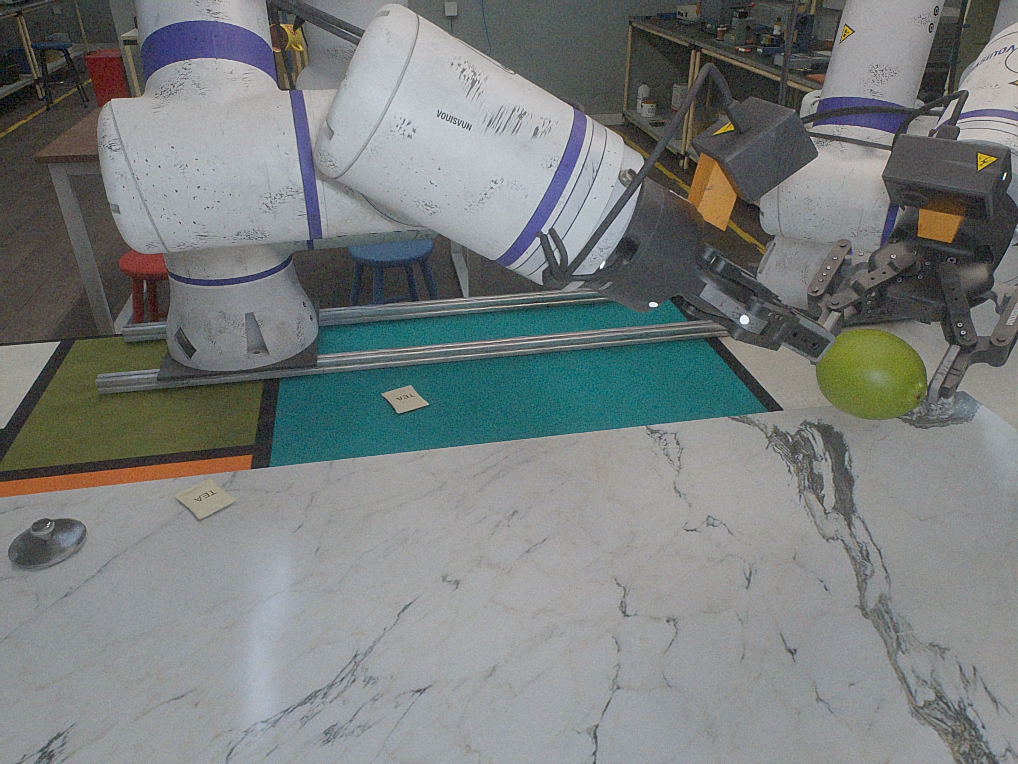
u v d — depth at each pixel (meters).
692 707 0.612
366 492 0.841
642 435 0.932
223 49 0.511
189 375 1.009
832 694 0.622
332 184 0.514
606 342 1.121
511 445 0.915
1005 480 0.857
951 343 0.554
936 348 1.119
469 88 0.409
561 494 0.837
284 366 1.028
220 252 0.959
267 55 0.540
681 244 0.461
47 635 0.676
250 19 0.530
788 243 1.176
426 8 5.634
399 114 0.400
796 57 3.788
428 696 0.621
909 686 0.629
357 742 0.587
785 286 1.179
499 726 0.598
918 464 0.882
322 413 0.977
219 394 1.017
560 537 0.779
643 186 0.461
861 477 0.861
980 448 0.908
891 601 0.706
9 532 0.789
